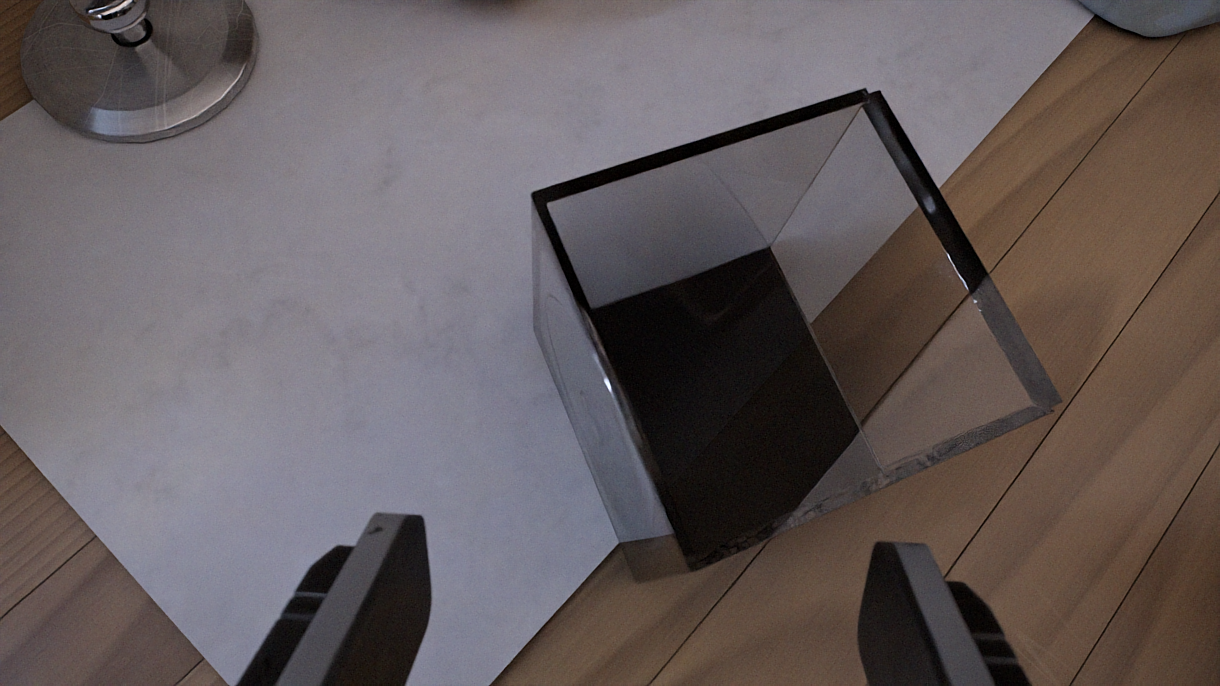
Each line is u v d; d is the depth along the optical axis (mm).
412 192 230
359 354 212
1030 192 254
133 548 191
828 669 200
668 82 251
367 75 241
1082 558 216
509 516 202
